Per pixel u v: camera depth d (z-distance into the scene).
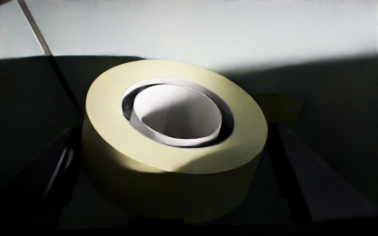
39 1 0.218
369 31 0.194
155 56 0.218
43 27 0.224
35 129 0.250
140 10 0.211
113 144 0.176
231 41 0.208
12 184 0.162
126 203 0.182
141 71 0.207
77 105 0.238
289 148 0.178
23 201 0.152
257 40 0.206
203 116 0.206
